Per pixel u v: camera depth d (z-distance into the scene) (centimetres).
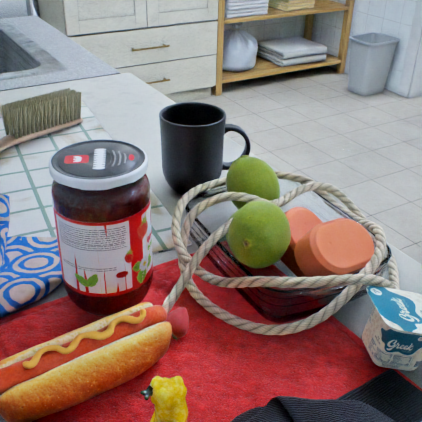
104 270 50.3
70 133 91.9
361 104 368.9
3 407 40.6
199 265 61.5
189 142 69.3
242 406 45.4
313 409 43.3
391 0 374.3
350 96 381.8
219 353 50.3
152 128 95.1
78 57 130.0
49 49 135.2
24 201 72.8
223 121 70.4
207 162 71.3
